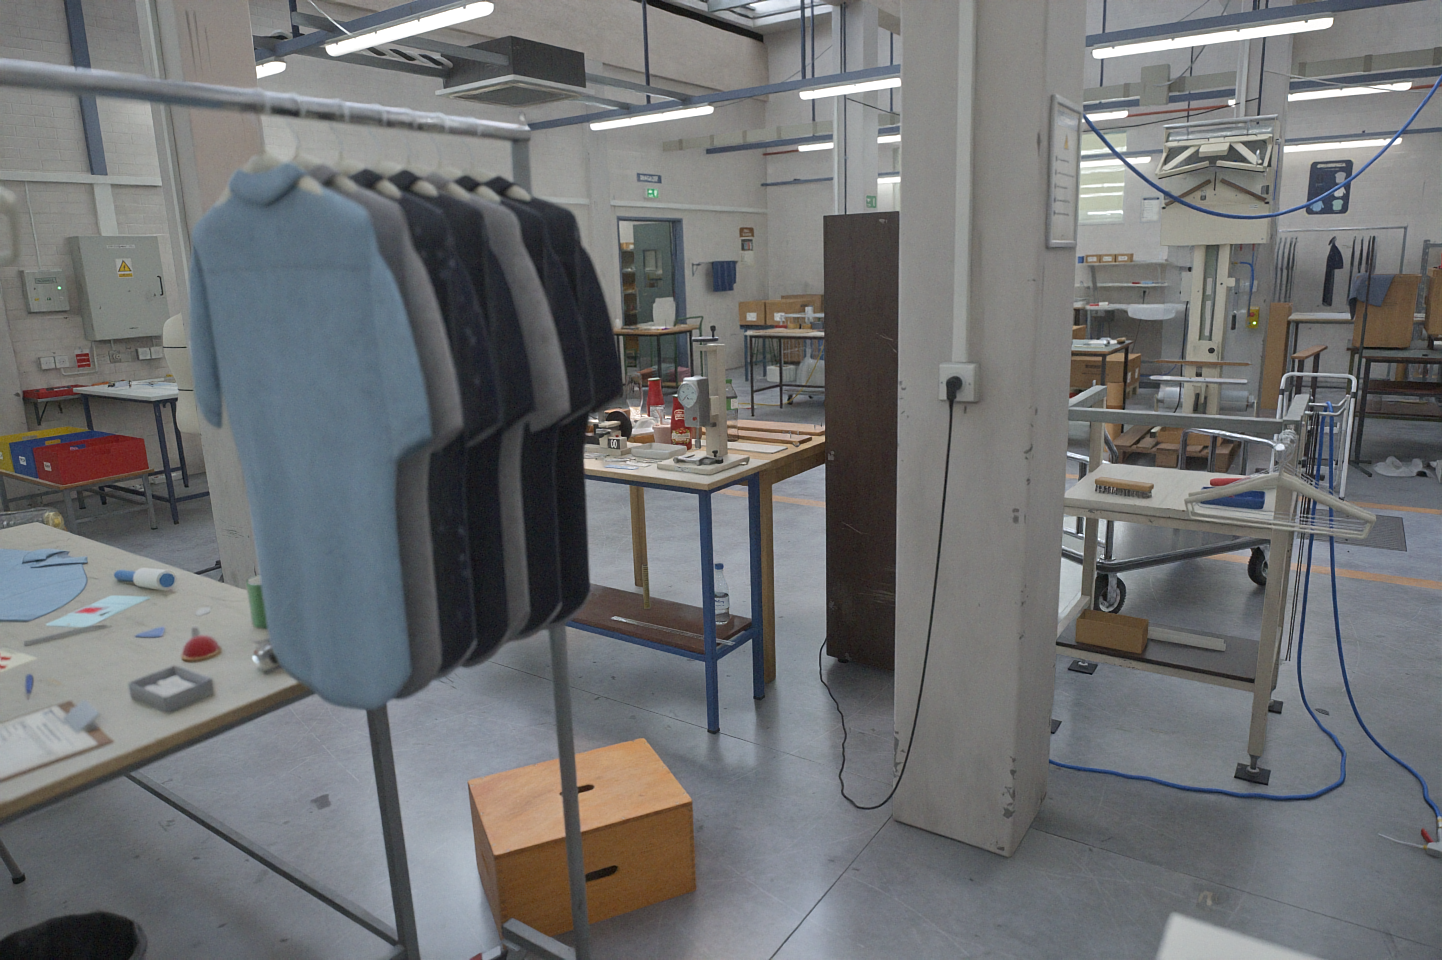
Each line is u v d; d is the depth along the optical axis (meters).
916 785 2.518
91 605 2.024
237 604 2.017
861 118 9.004
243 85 4.077
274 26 7.814
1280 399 5.816
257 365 1.300
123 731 1.453
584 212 11.164
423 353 1.143
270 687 1.598
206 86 1.115
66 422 6.834
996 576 2.264
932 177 2.152
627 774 2.395
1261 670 2.650
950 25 2.057
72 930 1.740
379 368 1.143
